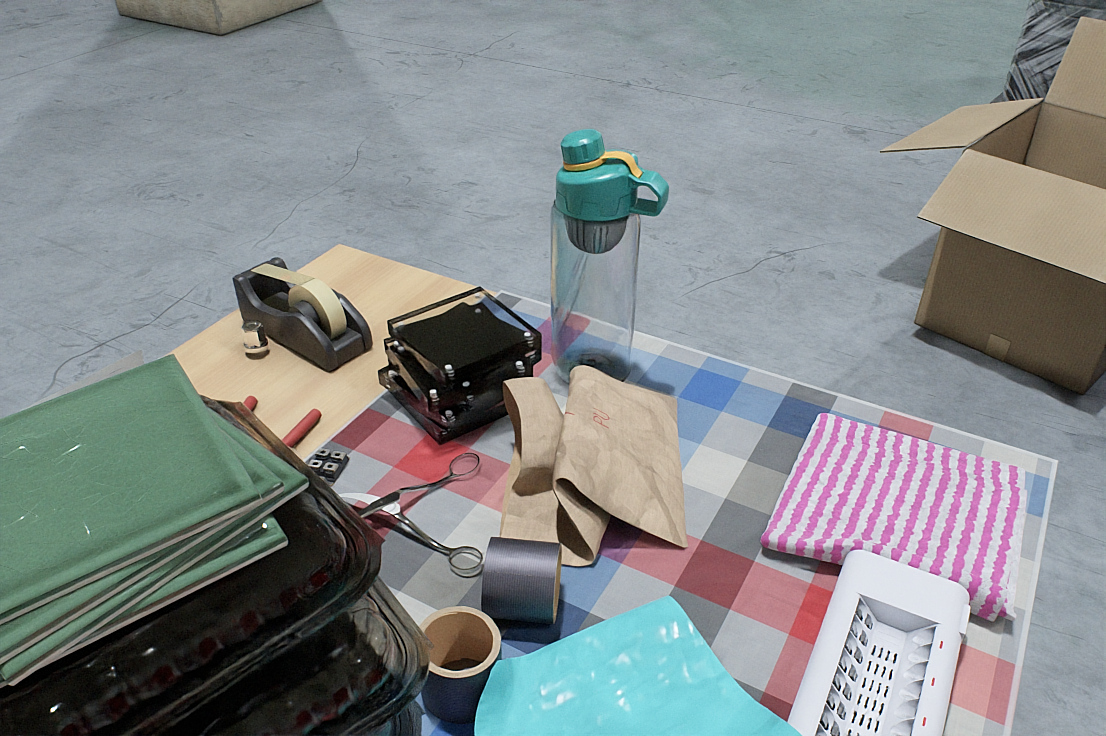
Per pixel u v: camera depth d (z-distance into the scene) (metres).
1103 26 2.158
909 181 2.996
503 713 0.578
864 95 3.646
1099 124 2.198
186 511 0.409
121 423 0.467
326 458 0.777
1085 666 1.493
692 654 0.623
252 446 0.468
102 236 2.694
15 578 0.384
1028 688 1.460
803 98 3.619
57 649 0.376
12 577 0.384
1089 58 2.187
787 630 0.645
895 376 2.133
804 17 4.540
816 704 0.562
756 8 4.673
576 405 0.759
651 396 0.821
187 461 0.438
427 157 3.156
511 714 0.583
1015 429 1.978
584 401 0.767
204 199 2.893
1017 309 2.099
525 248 2.632
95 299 2.411
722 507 0.743
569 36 4.288
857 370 2.152
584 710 0.586
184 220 2.776
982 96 3.636
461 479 0.770
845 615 0.616
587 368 0.829
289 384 0.880
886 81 3.779
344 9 4.666
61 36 4.296
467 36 4.290
